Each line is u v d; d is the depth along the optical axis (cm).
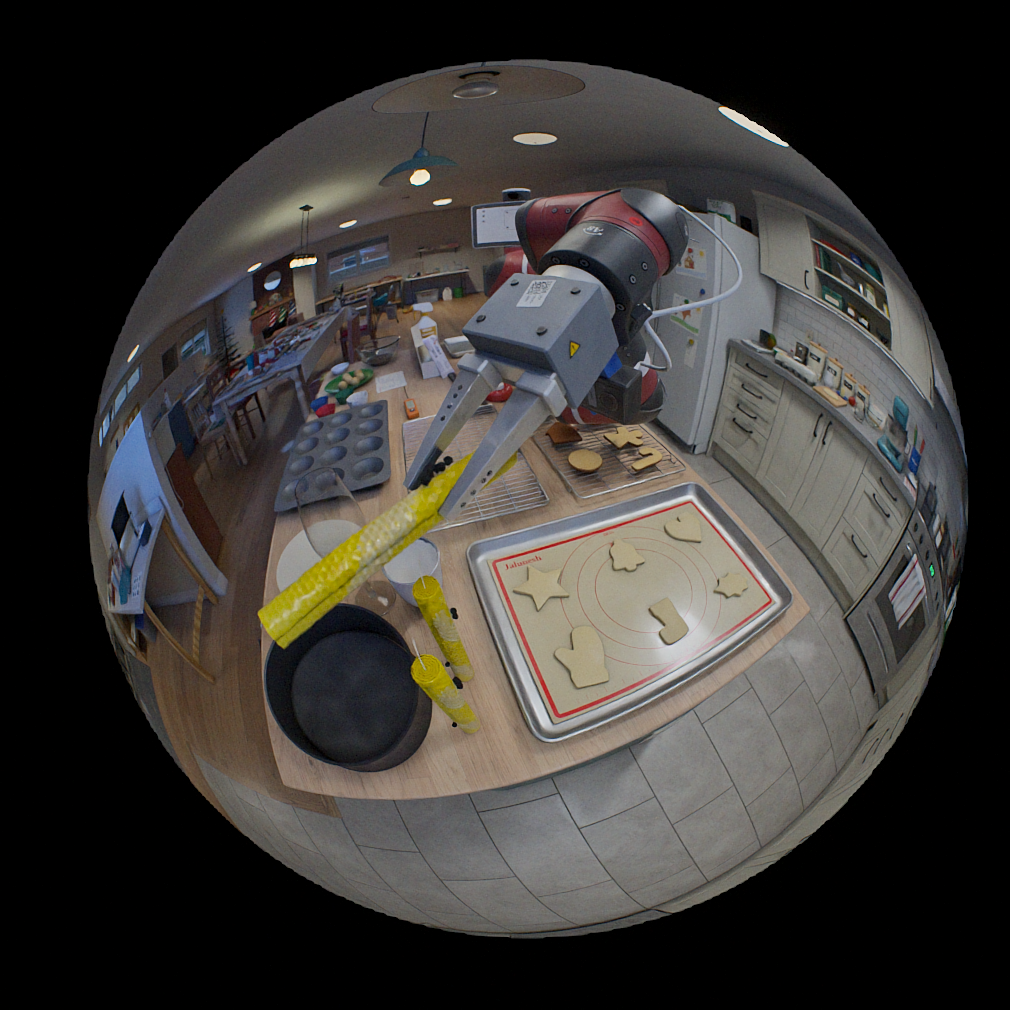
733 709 104.5
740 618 44.5
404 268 677.5
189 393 280.8
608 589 50.6
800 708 92.3
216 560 159.5
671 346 209.0
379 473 67.6
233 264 240.0
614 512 61.8
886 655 66.4
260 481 224.2
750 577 50.0
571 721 36.3
